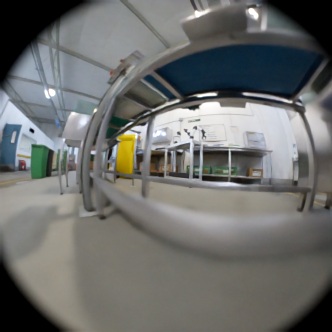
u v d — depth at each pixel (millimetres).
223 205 681
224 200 821
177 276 109
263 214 346
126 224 349
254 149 1394
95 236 175
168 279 97
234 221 56
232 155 2254
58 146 2943
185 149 2347
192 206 700
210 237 58
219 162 2547
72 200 324
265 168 1682
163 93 445
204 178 2793
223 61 105
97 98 2700
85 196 309
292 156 910
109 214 391
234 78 185
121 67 212
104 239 187
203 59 127
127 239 242
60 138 2958
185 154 3141
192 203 775
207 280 83
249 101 243
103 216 323
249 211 463
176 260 176
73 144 489
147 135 595
